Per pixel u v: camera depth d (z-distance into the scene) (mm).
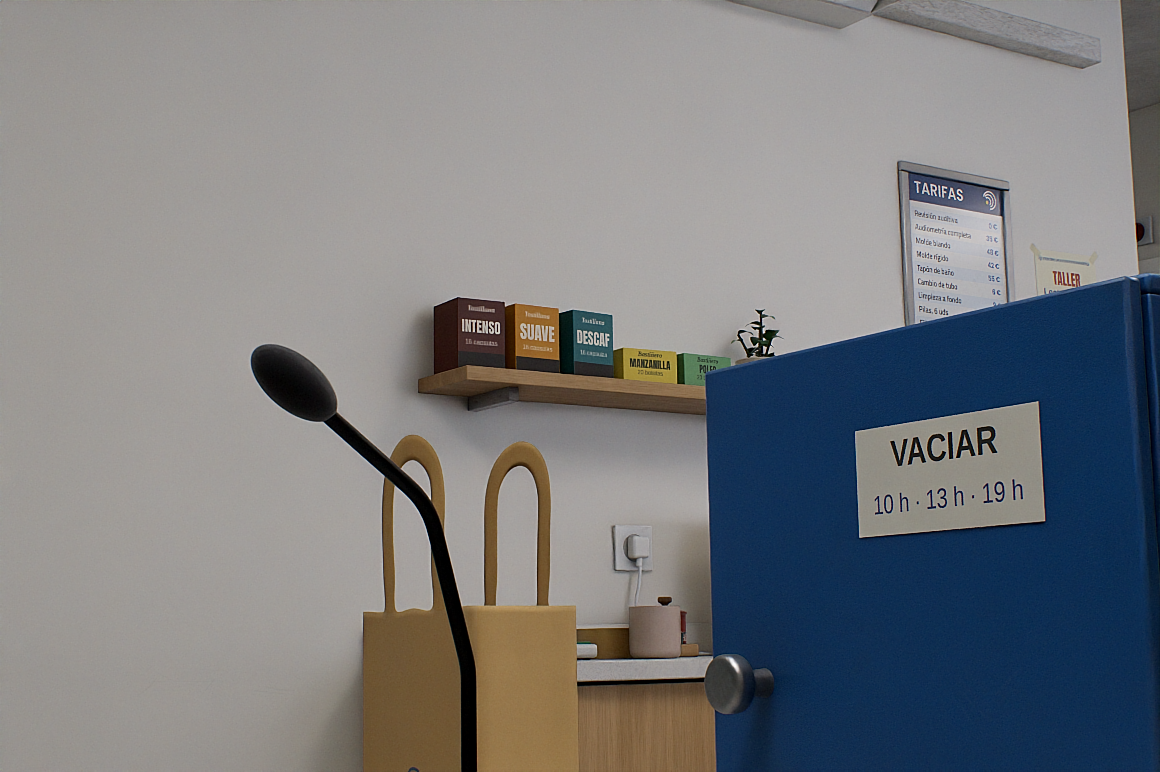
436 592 1287
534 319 2980
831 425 738
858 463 722
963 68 3870
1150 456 608
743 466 786
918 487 692
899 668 694
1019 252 3892
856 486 722
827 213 3574
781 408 766
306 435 2842
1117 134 4148
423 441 1315
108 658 2608
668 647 2611
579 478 3135
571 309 3176
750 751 767
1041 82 4016
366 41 3009
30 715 2532
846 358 733
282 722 2750
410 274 2994
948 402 682
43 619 2561
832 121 3618
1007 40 3898
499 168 3129
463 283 3053
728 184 3432
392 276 2974
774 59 3549
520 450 1385
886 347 713
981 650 658
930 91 3799
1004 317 660
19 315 2603
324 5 2971
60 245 2653
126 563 2643
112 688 2605
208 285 2781
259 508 2778
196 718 2672
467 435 3015
